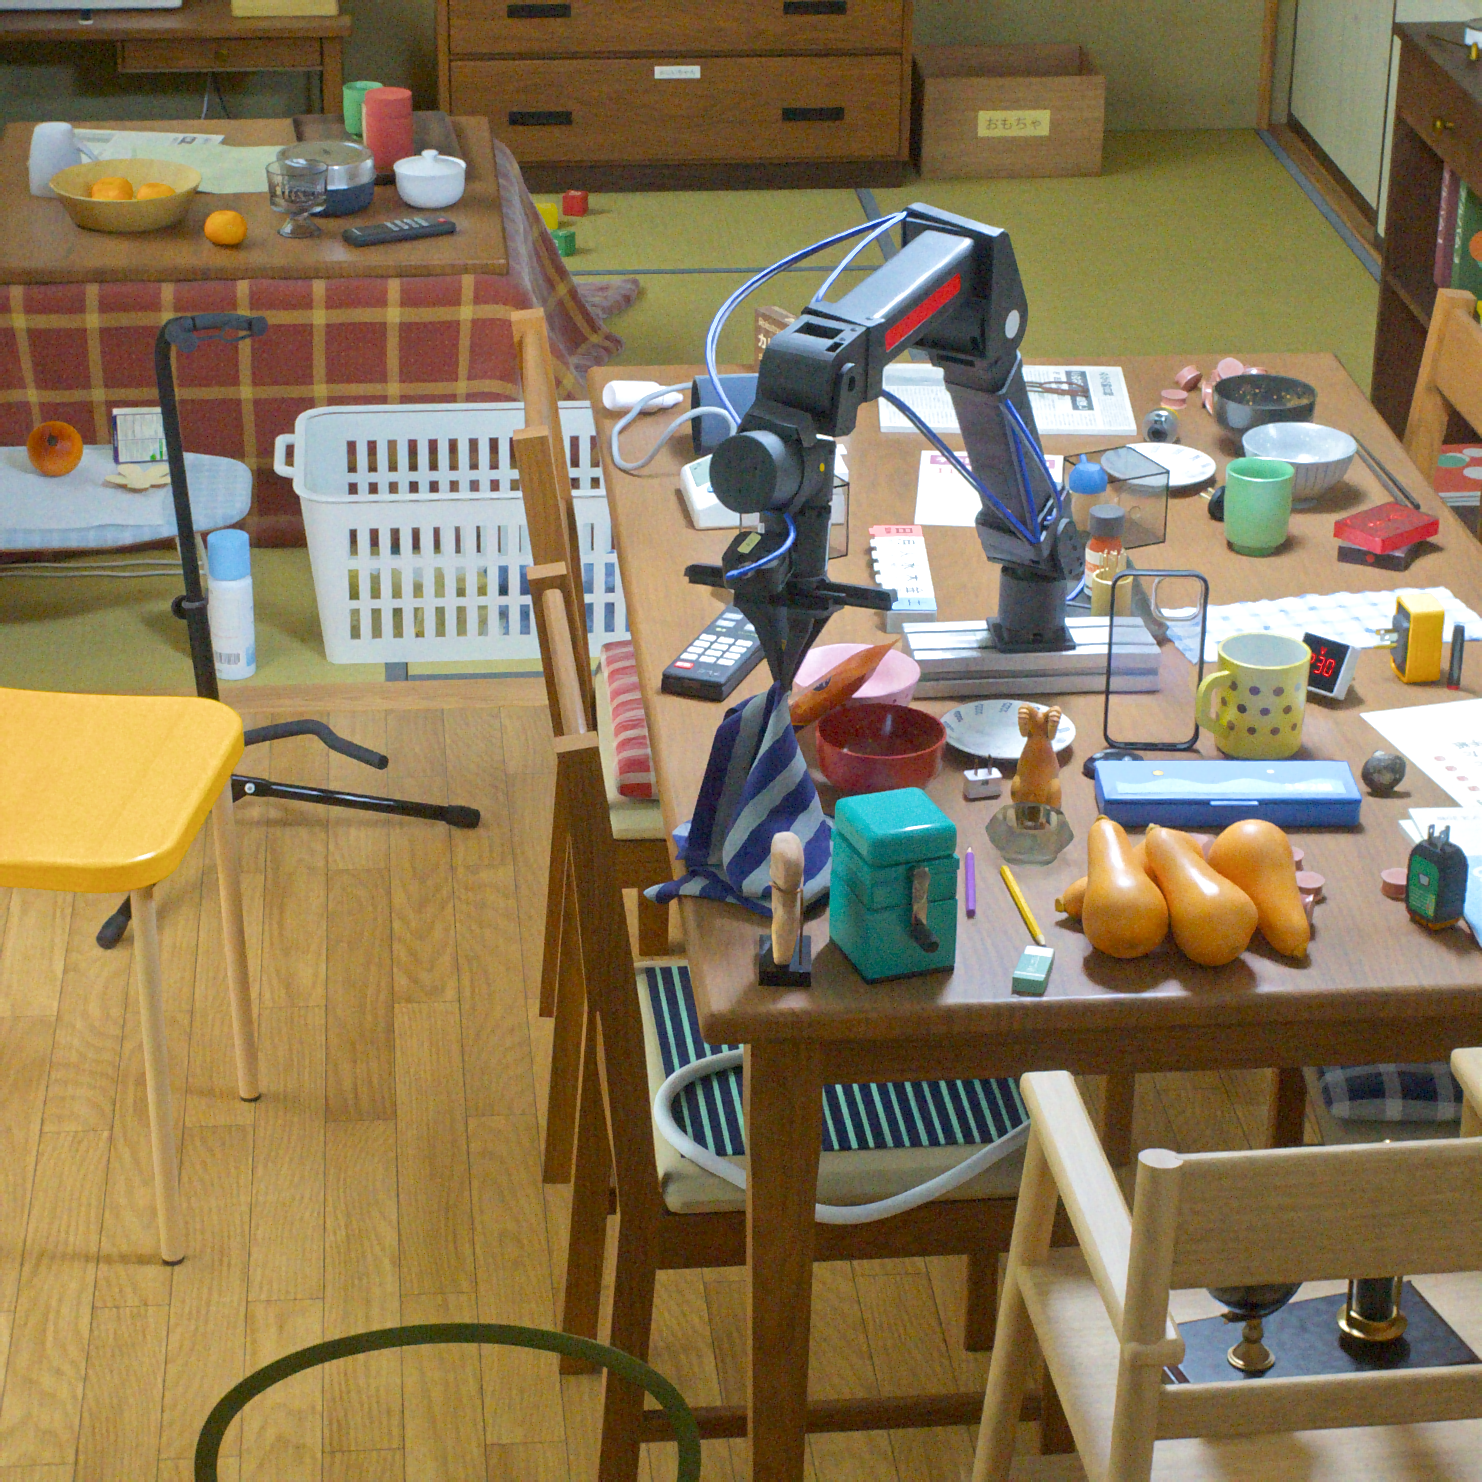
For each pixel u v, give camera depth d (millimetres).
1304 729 3317
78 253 5562
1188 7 7601
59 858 3595
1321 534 3744
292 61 7077
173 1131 3749
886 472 3890
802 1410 3049
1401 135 5627
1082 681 3378
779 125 7191
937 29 7572
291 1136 4028
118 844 3622
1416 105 5500
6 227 5676
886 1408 3248
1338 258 6919
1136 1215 2463
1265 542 3675
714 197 7231
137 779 3755
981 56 7523
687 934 2964
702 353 6390
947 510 3791
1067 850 3093
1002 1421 2934
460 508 5071
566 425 5406
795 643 2976
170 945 4421
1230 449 3963
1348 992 2880
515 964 4387
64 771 3776
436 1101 4098
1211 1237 2478
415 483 5606
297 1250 3823
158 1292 3750
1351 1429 2664
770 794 2993
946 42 7585
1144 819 3128
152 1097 3722
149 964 3665
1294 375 4181
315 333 5549
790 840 2848
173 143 6079
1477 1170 2483
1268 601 3573
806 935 2922
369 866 4614
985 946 2938
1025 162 7362
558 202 7190
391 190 5876
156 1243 3832
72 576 5452
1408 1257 2505
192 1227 3861
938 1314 3729
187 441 5578
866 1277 3789
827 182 7285
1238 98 7691
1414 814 3137
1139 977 2894
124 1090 4113
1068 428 3997
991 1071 2946
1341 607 3559
